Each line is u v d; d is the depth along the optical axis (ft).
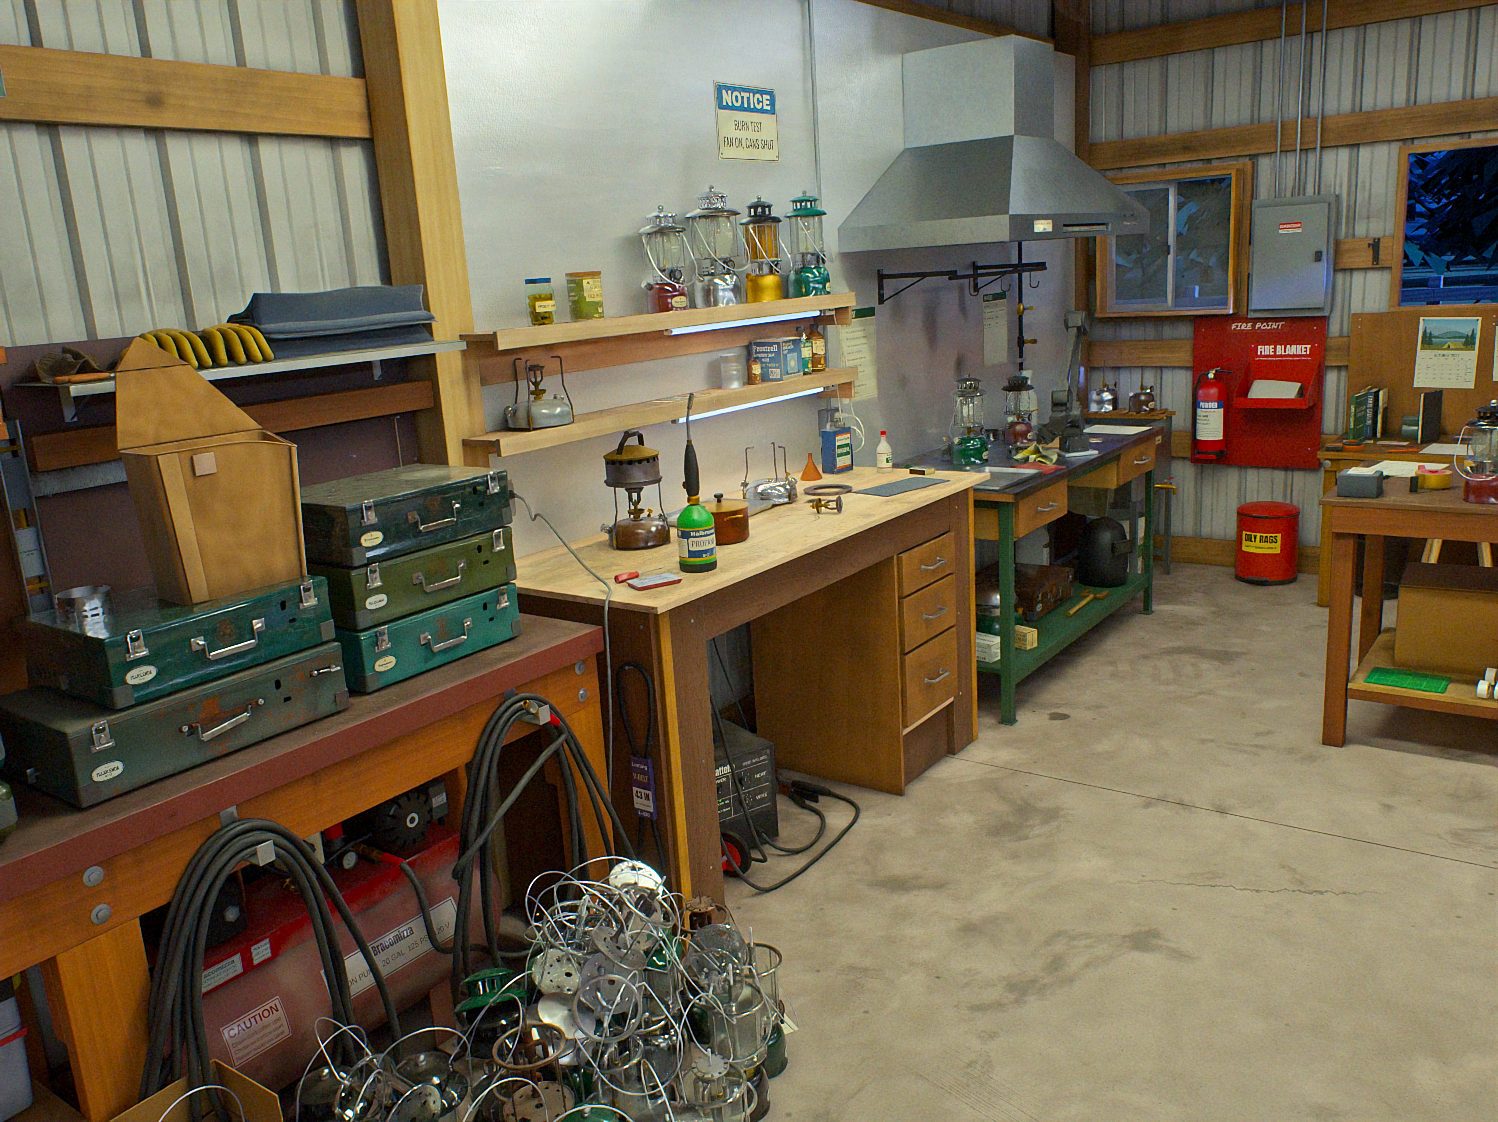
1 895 6.172
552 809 10.858
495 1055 7.107
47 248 8.236
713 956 8.646
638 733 9.979
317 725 7.858
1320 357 19.916
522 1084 7.511
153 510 7.310
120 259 8.633
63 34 8.198
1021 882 11.342
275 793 7.509
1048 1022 9.276
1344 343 19.698
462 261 10.368
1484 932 10.073
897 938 10.549
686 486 10.269
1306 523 20.787
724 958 8.642
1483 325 18.483
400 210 10.082
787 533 11.606
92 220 8.456
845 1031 9.328
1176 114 20.531
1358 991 9.406
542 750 10.754
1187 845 11.827
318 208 9.868
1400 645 13.913
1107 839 12.049
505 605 9.299
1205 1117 8.172
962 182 14.932
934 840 12.261
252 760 7.338
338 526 8.173
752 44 13.490
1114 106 21.093
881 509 12.419
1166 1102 8.338
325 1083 7.308
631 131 12.044
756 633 14.009
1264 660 16.772
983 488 14.591
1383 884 10.902
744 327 13.770
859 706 13.375
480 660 8.983
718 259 12.966
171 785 7.040
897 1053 9.032
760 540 11.387
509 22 10.667
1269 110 19.685
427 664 8.751
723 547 11.203
